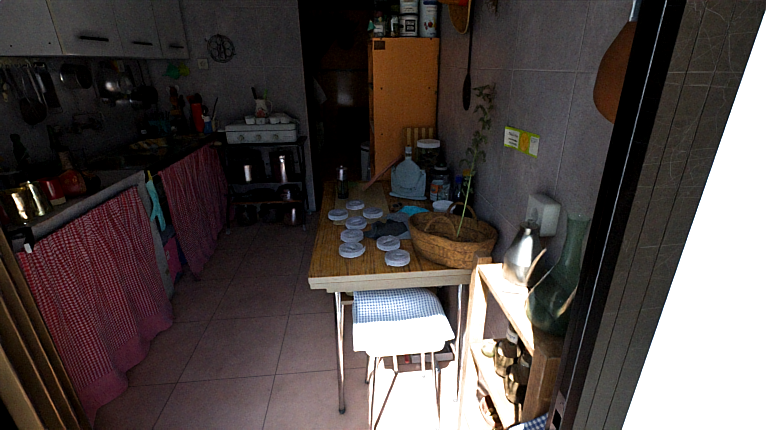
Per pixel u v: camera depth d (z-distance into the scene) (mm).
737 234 298
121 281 1763
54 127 2094
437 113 2084
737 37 276
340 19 3837
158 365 1840
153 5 2562
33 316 958
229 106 3295
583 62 776
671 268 353
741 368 299
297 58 3203
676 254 347
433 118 2099
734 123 297
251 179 3206
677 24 270
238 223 3441
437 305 1477
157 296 2090
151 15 2532
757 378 288
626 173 327
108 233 1753
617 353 390
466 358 1117
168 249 2432
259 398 1655
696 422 342
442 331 1343
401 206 1793
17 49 1722
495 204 1290
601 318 369
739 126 293
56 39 1723
